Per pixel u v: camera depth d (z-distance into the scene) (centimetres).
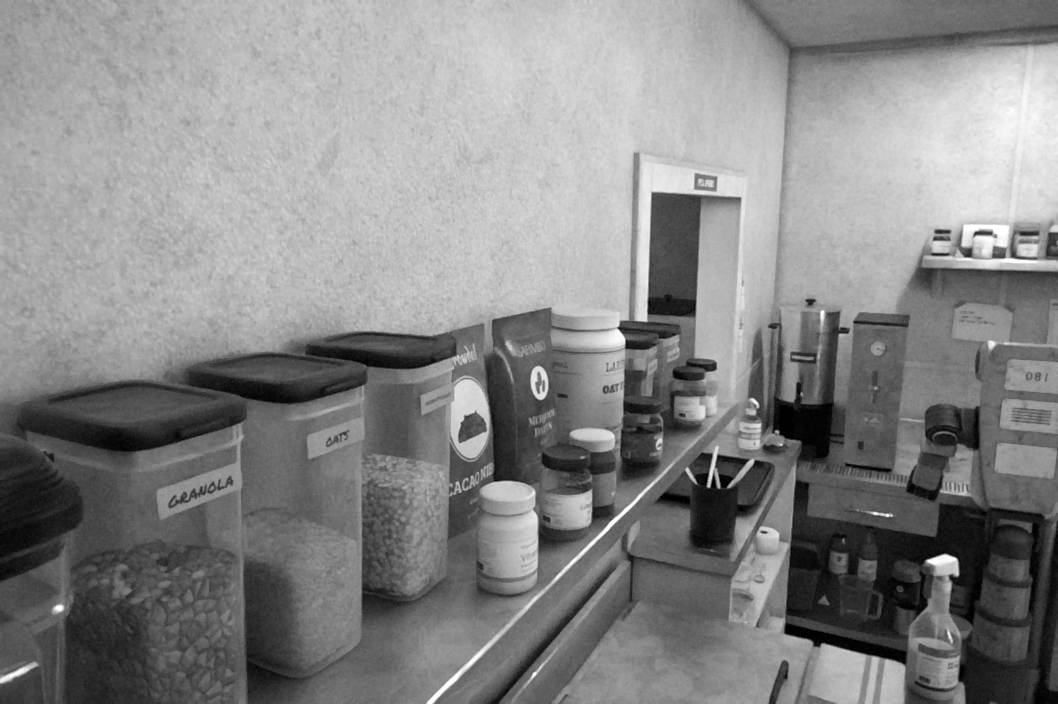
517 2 119.3
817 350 299.4
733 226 266.9
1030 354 212.3
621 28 158.0
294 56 79.5
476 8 109.1
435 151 103.2
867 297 330.3
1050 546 262.3
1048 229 297.8
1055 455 214.8
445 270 107.9
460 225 110.3
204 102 70.2
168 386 60.8
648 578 192.9
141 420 51.0
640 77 170.4
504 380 110.4
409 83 96.9
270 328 79.7
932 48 303.2
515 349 111.9
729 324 272.7
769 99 299.6
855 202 326.8
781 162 334.6
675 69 192.0
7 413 57.3
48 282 59.1
